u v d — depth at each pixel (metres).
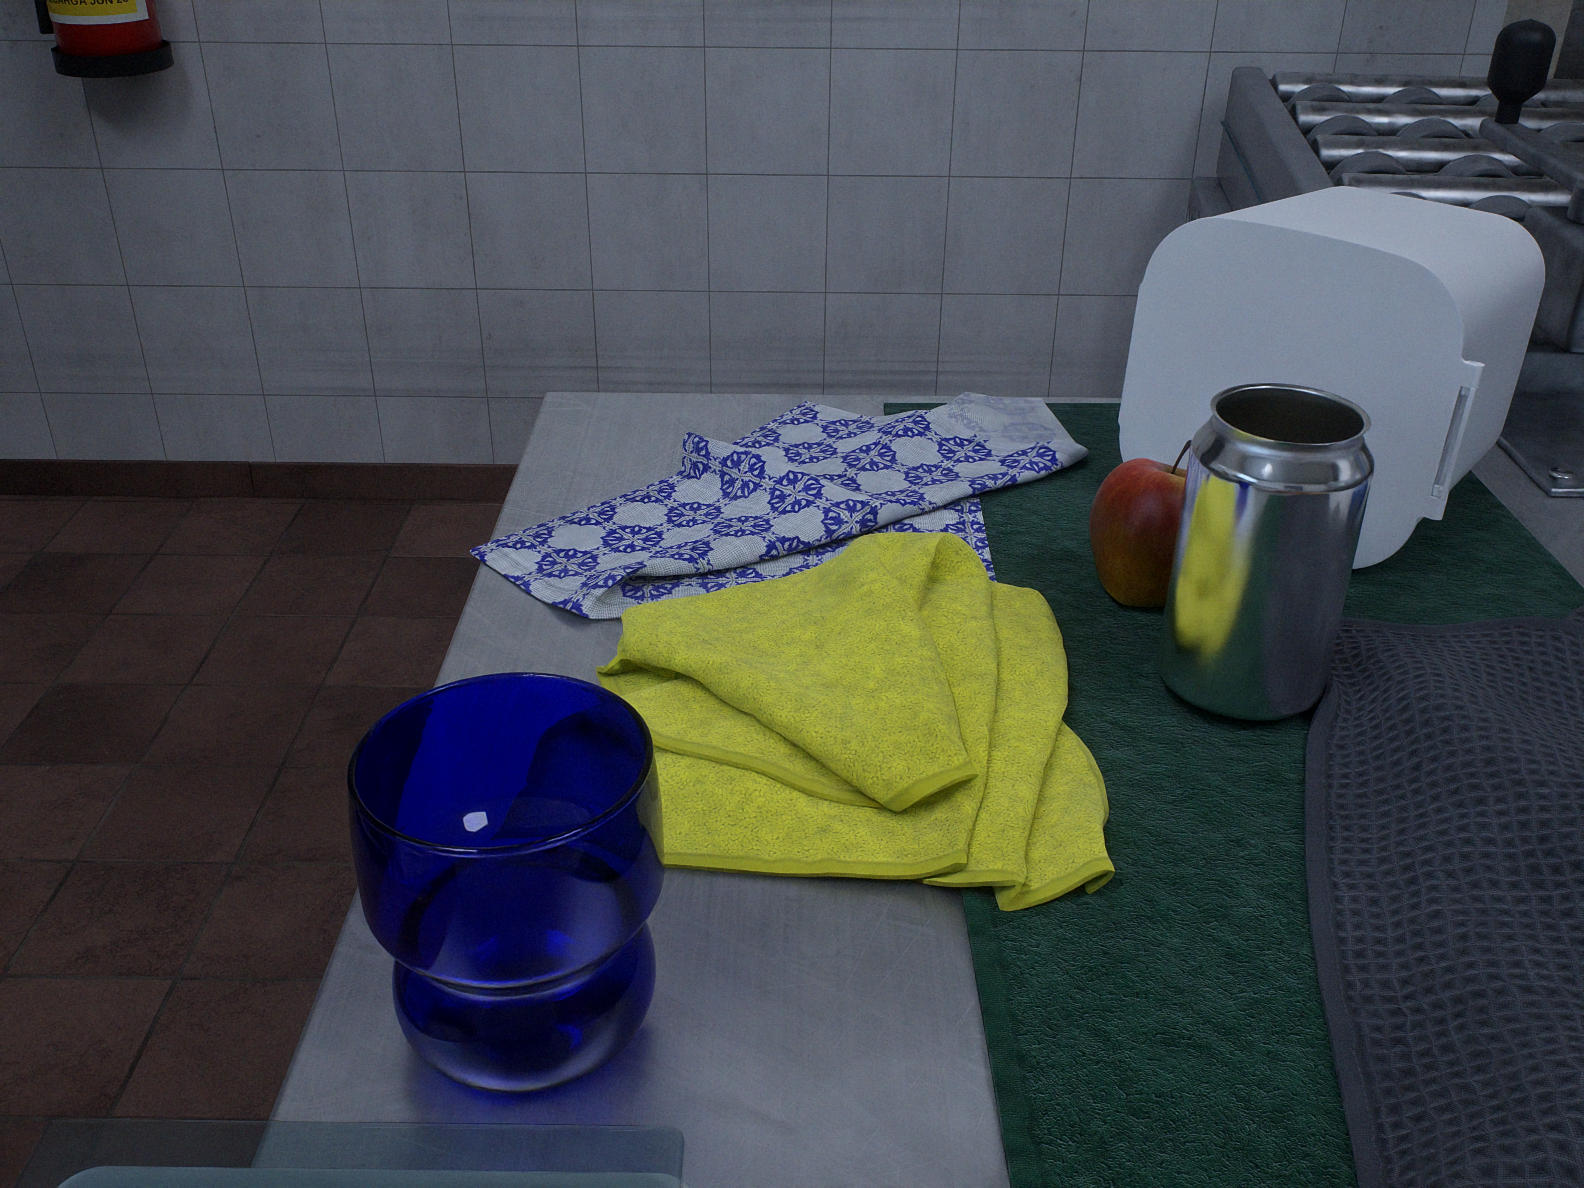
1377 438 0.660
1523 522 0.751
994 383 2.647
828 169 2.459
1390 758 0.551
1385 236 0.661
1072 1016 0.455
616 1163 0.413
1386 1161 0.403
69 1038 1.629
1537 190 1.807
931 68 2.377
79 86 2.402
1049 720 0.566
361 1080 0.437
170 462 2.727
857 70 2.379
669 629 0.605
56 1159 1.492
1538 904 0.473
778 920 0.497
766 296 2.569
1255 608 0.553
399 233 2.519
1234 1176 0.405
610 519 0.743
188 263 2.549
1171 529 0.631
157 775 2.035
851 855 0.517
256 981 1.704
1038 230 2.507
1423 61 2.365
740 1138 0.421
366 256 2.540
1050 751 0.556
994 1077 0.435
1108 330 2.595
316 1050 0.447
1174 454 0.729
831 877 0.516
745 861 0.518
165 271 2.556
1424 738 0.548
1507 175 1.866
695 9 2.335
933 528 0.728
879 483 0.768
